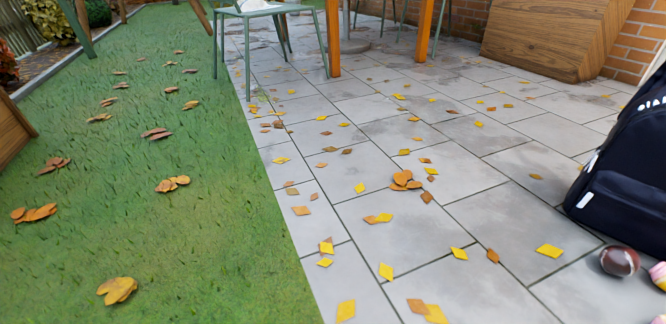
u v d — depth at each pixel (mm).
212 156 1121
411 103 1452
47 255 754
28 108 1643
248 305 623
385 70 1901
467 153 1067
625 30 1509
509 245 722
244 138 1213
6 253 764
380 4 3581
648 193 626
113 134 1314
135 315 613
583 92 1495
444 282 648
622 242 712
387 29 3032
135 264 721
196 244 767
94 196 950
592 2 1384
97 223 846
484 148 1090
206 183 983
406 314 593
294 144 1169
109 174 1051
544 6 1596
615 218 688
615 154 658
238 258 725
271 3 1740
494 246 722
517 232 755
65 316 615
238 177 1003
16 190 996
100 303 638
